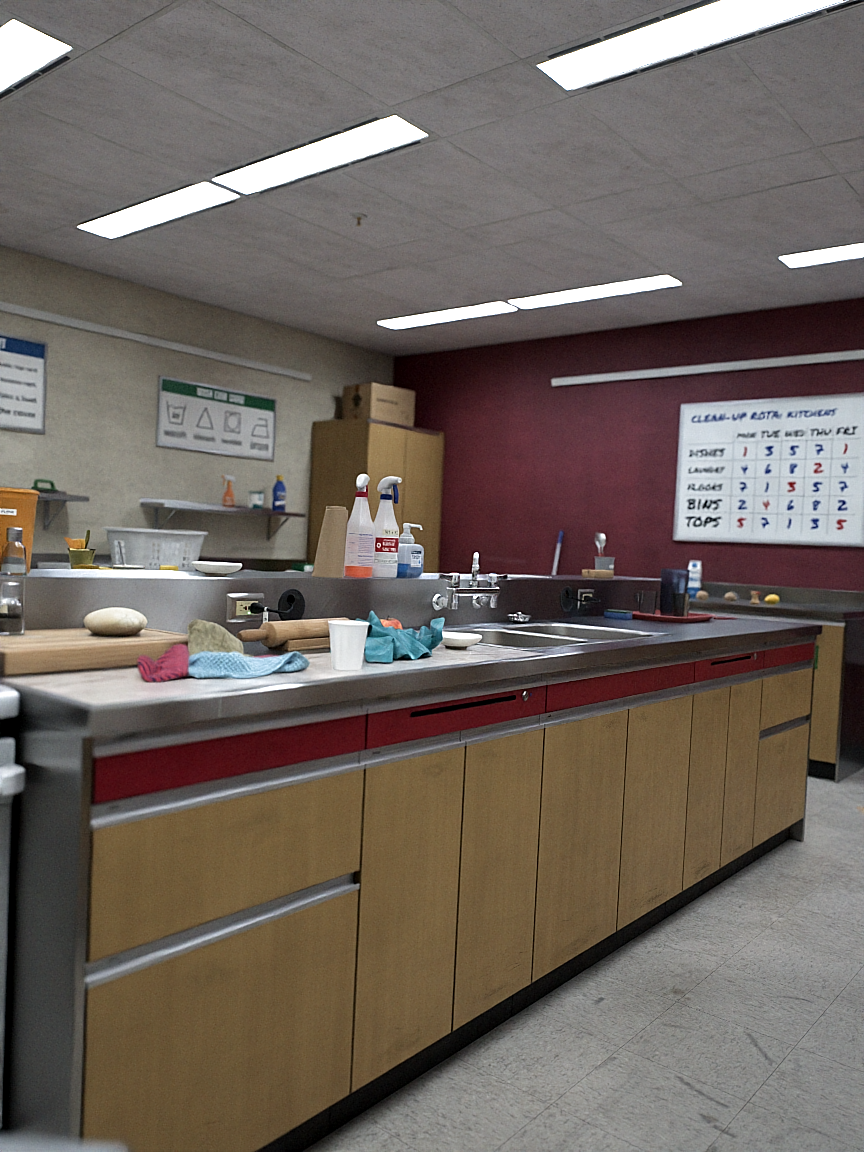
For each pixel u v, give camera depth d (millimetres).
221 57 3039
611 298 5673
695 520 6039
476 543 7196
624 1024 2275
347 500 6831
